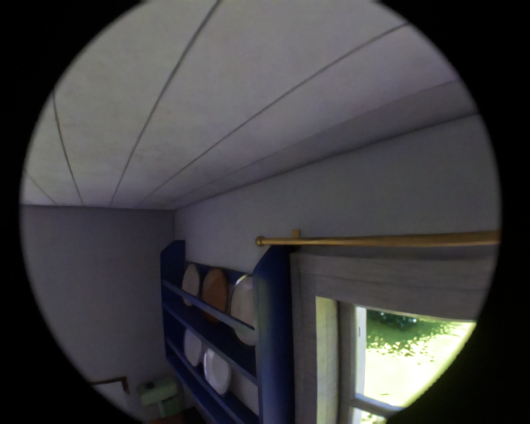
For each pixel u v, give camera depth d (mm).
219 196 847
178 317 838
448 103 242
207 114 274
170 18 134
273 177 603
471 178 267
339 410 453
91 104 222
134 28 136
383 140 382
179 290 832
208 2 124
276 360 453
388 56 176
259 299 441
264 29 152
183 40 156
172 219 1273
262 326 439
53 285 850
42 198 697
